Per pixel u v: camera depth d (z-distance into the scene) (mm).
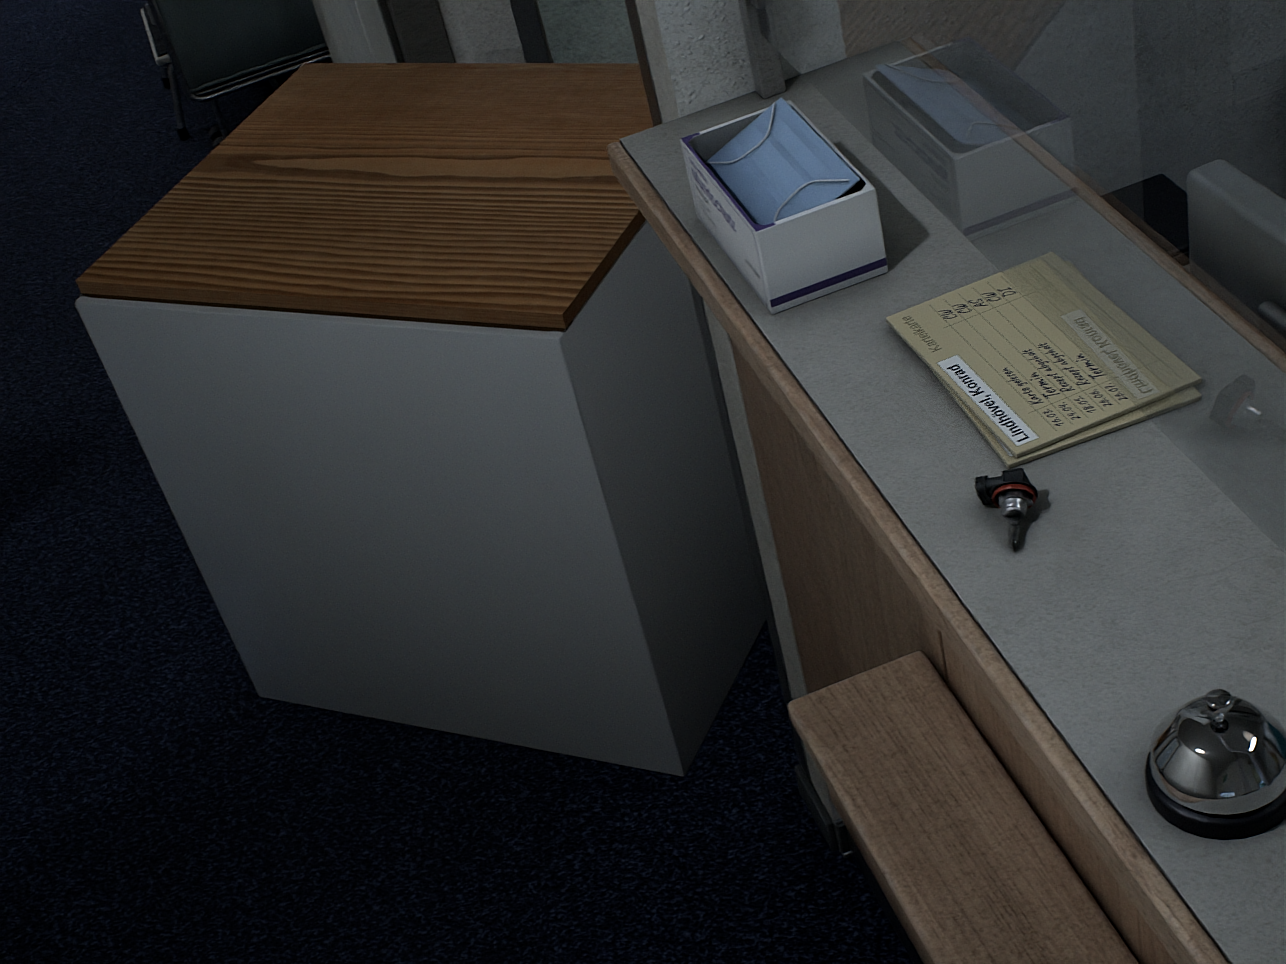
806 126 1599
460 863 2656
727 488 2716
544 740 2773
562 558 2485
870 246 1541
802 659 2279
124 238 2633
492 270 2341
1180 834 1054
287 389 2496
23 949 2713
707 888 2524
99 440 3738
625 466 2416
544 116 2637
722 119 1832
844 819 2399
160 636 3208
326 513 2636
